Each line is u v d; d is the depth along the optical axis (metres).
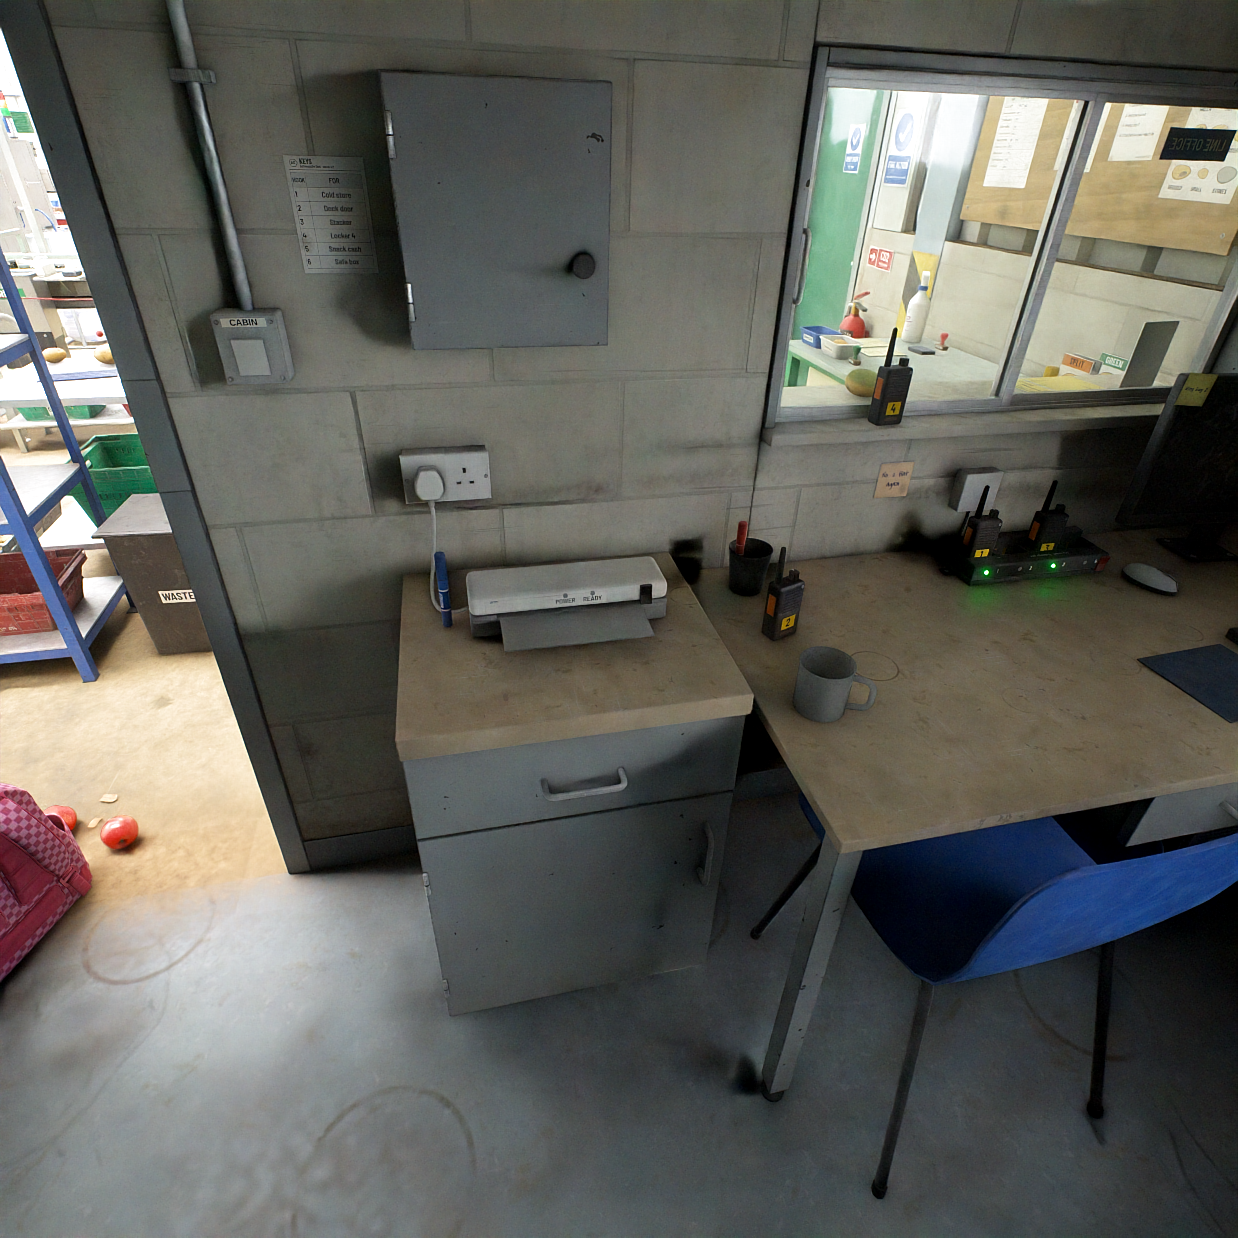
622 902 1.298
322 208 1.026
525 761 1.063
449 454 1.214
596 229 1.035
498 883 1.195
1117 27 1.133
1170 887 0.898
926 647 1.262
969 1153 1.255
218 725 2.125
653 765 1.128
